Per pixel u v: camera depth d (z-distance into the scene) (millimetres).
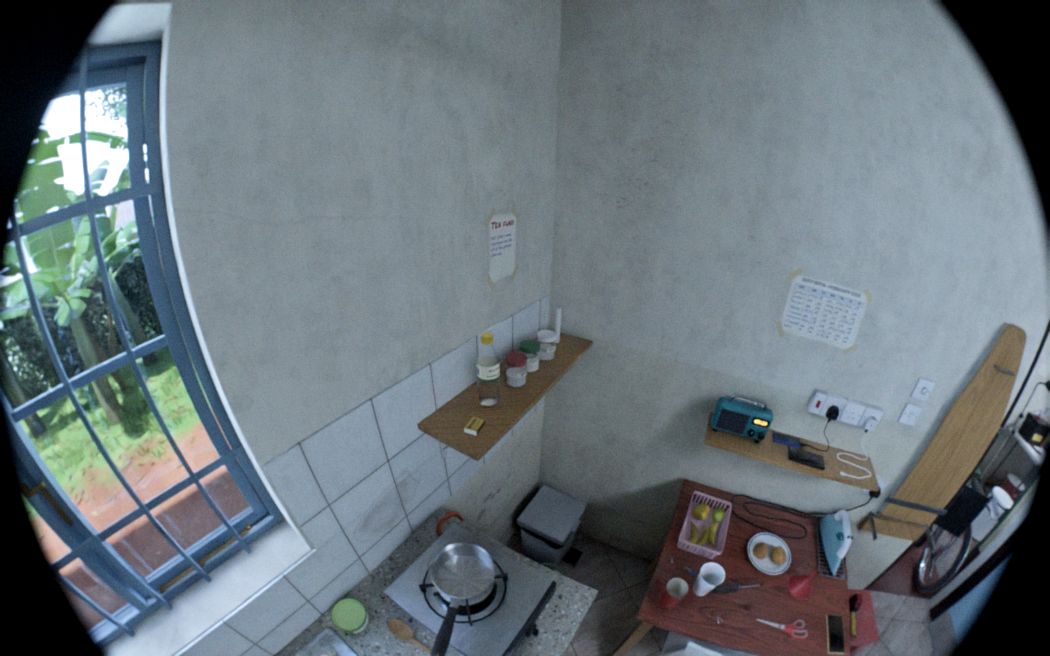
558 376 1150
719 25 730
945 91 390
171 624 342
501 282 1118
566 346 1345
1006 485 1102
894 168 610
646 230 1151
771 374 1074
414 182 710
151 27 192
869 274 772
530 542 1640
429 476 1006
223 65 291
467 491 1249
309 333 583
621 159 1098
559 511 1645
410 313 809
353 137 544
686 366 1250
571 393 1587
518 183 1055
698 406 1276
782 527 1078
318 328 599
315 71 425
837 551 842
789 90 713
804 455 969
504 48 798
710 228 1031
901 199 629
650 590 933
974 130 370
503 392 1058
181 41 218
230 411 468
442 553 773
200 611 406
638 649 1228
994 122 304
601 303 1348
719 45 763
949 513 902
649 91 949
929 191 556
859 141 650
